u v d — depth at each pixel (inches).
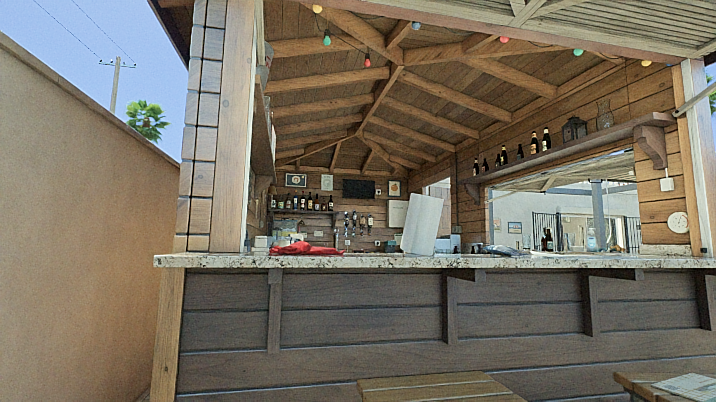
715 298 62.63
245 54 48.74
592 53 89.47
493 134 138.01
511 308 52.95
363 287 48.29
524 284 54.01
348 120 159.49
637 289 58.71
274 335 43.40
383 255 43.85
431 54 102.96
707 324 59.70
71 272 61.00
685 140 68.83
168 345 41.34
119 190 76.98
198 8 48.08
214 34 48.15
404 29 82.81
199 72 47.02
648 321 58.34
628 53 67.25
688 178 68.02
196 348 42.67
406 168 228.45
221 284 44.26
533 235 378.80
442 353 49.64
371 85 131.96
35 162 51.19
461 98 123.54
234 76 48.00
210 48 47.77
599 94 91.03
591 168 103.25
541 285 54.66
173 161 108.95
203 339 42.97
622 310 57.45
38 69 49.89
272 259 35.30
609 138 83.11
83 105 62.33
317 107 134.03
